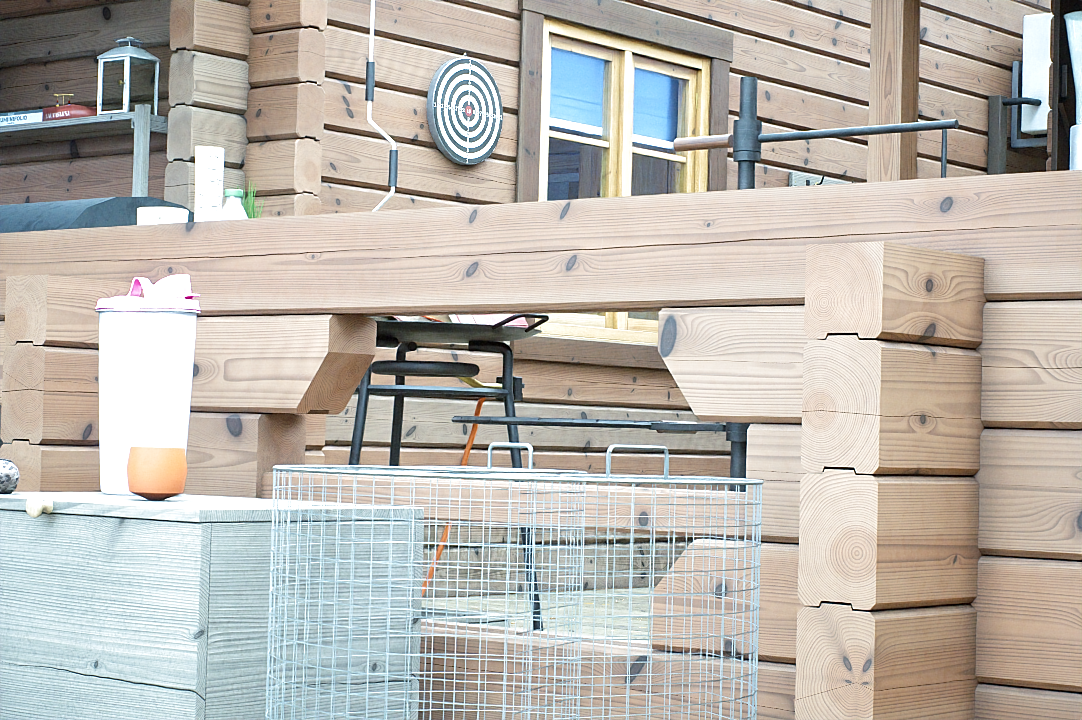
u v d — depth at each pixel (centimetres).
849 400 279.0
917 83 662.0
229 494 385.7
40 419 379.4
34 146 752.1
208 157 490.4
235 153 683.5
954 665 290.0
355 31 724.9
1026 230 292.5
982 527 294.5
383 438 732.6
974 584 294.0
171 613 307.4
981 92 1035.2
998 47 1047.5
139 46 705.4
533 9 787.7
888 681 277.6
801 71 920.9
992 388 294.5
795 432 313.6
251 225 385.4
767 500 316.0
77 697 319.1
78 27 740.4
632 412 833.9
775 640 314.0
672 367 327.5
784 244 316.2
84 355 385.8
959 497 291.1
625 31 827.8
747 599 317.3
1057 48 700.1
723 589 276.4
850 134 353.3
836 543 279.2
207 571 305.2
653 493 330.1
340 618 318.6
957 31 1018.4
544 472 286.2
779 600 313.9
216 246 390.7
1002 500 292.9
